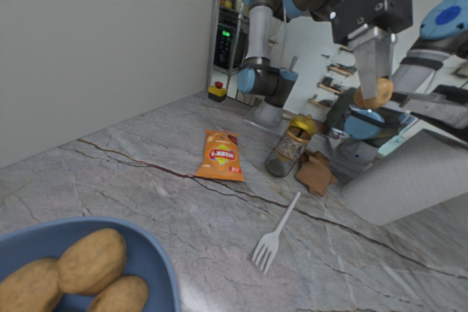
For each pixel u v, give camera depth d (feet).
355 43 0.657
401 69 1.128
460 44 0.941
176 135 1.378
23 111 0.780
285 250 0.856
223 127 1.702
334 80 8.079
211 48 2.053
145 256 0.602
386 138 1.534
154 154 1.140
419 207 0.960
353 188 1.256
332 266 0.857
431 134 0.889
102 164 0.965
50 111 0.874
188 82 1.957
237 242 0.822
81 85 0.954
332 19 0.681
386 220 1.115
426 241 1.191
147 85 1.404
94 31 0.901
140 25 1.124
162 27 1.293
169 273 0.469
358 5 0.592
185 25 1.513
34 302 0.387
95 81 1.014
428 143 0.857
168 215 0.835
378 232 1.133
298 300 0.700
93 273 0.410
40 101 0.821
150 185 0.942
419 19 5.908
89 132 1.116
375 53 0.630
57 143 0.968
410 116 1.393
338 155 1.800
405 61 1.100
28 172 0.815
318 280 0.785
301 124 1.226
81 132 1.068
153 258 0.581
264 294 0.685
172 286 0.450
